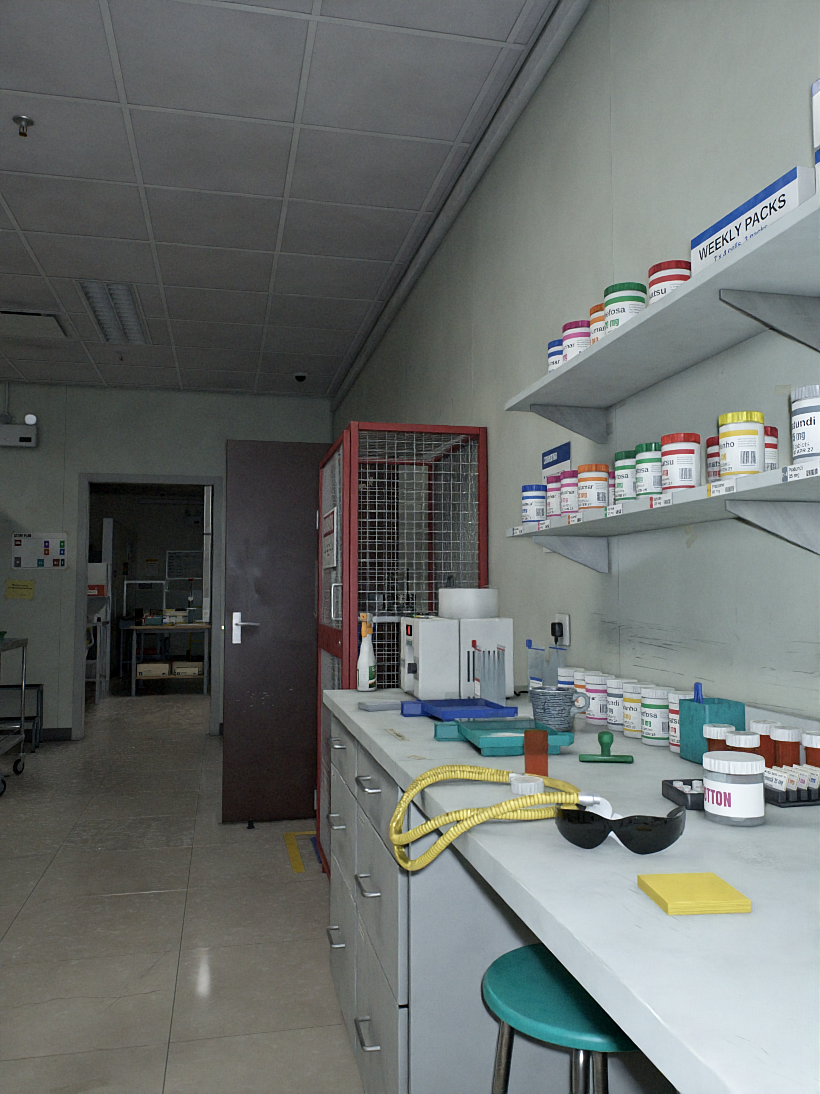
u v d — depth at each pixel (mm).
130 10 2530
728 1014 577
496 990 1217
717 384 1659
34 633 6897
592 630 2203
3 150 3331
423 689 2217
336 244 4231
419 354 4222
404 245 4236
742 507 1279
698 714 1417
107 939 2937
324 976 2653
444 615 2334
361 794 1924
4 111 3061
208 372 6691
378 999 1686
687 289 1314
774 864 894
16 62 2778
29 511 6950
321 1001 2490
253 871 3652
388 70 2821
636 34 2011
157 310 5221
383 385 5174
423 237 4138
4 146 3301
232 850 3949
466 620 2255
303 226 4023
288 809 4474
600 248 2188
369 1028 1781
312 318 5374
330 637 3278
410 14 2548
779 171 1481
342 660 2943
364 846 1874
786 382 1455
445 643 2238
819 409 1073
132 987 2579
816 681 1371
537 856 922
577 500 1827
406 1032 1501
